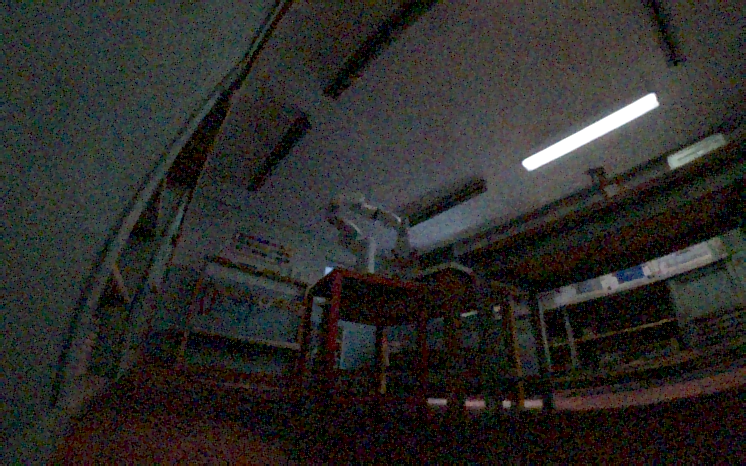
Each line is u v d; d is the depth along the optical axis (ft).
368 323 7.746
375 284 4.454
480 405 5.352
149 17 0.349
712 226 2.895
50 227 0.379
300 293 13.103
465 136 8.661
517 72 6.468
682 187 2.285
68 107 0.290
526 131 8.236
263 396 5.591
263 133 8.844
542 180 10.278
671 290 5.514
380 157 9.739
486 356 3.395
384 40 5.892
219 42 0.877
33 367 0.374
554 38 5.442
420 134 8.716
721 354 3.931
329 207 5.123
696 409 1.594
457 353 3.790
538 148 8.826
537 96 7.045
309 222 13.941
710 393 1.944
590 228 3.068
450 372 3.678
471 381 3.749
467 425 3.225
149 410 2.276
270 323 11.557
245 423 2.696
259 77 6.968
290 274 12.801
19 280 0.303
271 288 12.331
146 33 0.379
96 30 0.244
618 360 6.266
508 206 11.986
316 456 1.826
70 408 0.751
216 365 9.419
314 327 11.943
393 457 1.905
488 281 4.026
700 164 2.036
